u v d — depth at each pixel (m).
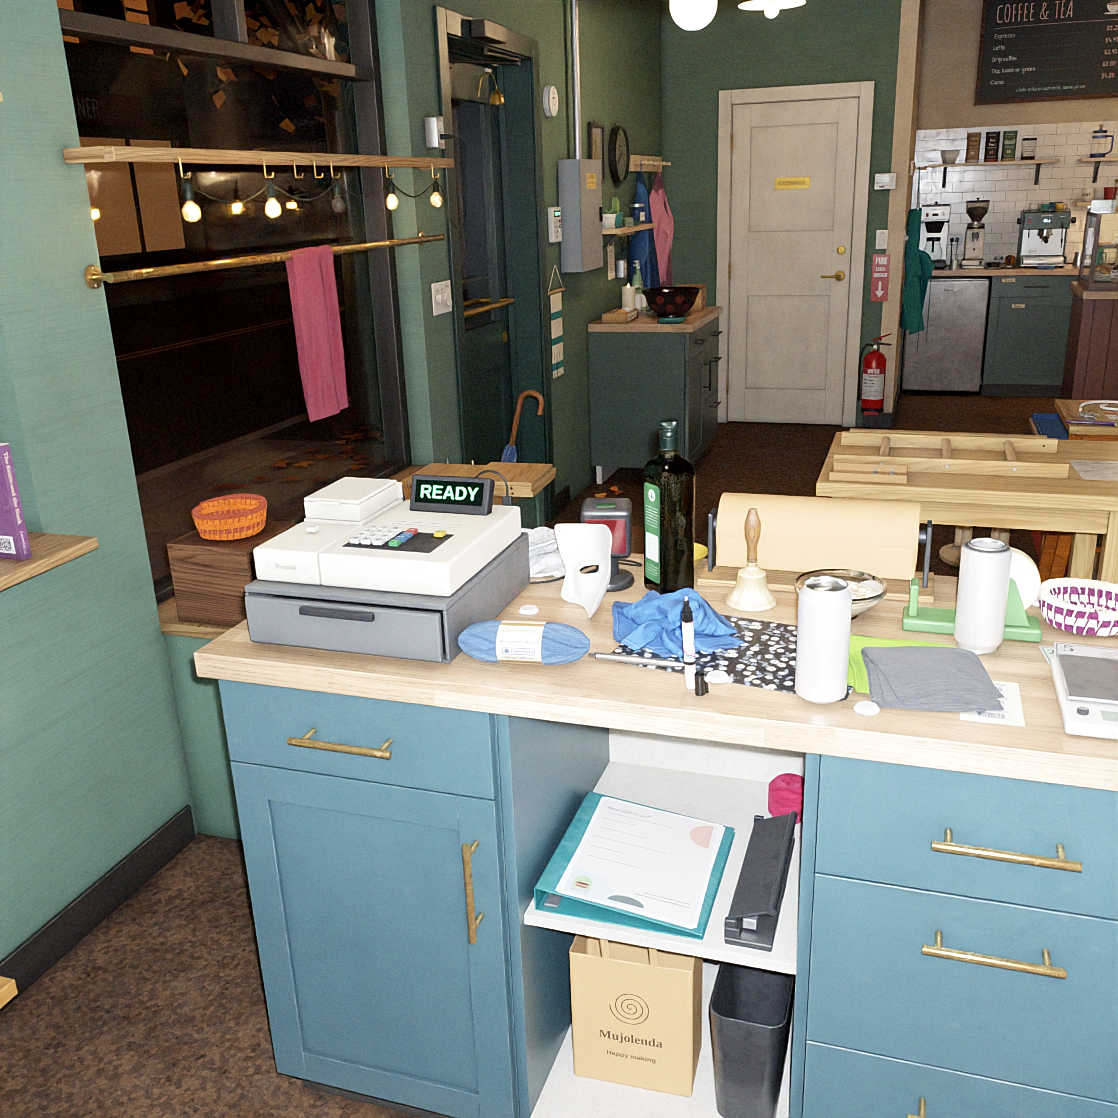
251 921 2.468
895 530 1.702
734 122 6.825
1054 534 4.176
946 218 7.783
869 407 6.953
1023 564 1.543
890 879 1.400
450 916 1.670
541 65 4.826
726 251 7.076
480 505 1.737
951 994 1.426
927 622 1.596
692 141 6.939
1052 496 2.700
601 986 1.774
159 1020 2.178
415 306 3.868
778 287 7.061
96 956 2.371
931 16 7.847
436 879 1.655
